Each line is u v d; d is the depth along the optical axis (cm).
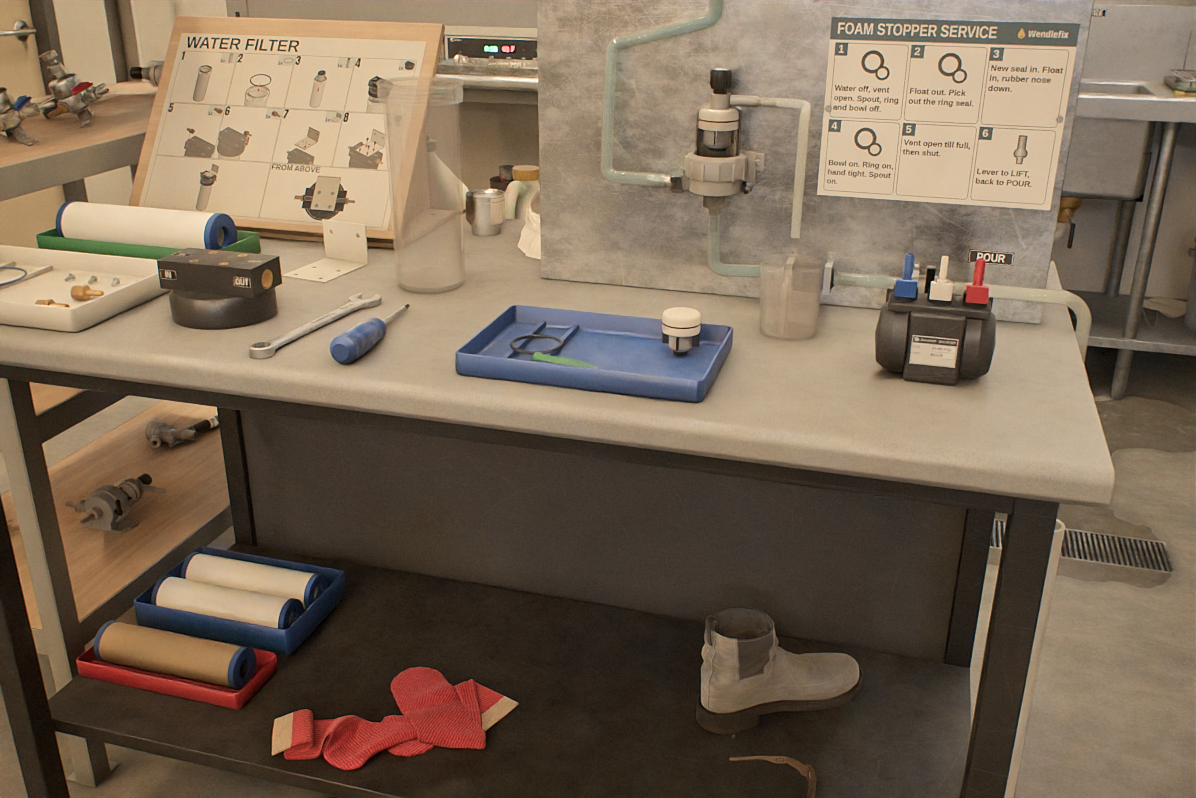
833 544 176.9
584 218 142.0
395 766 155.1
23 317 127.0
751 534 180.4
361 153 163.2
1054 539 136.4
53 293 138.7
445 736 158.2
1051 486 96.5
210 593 183.5
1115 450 309.9
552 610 190.9
